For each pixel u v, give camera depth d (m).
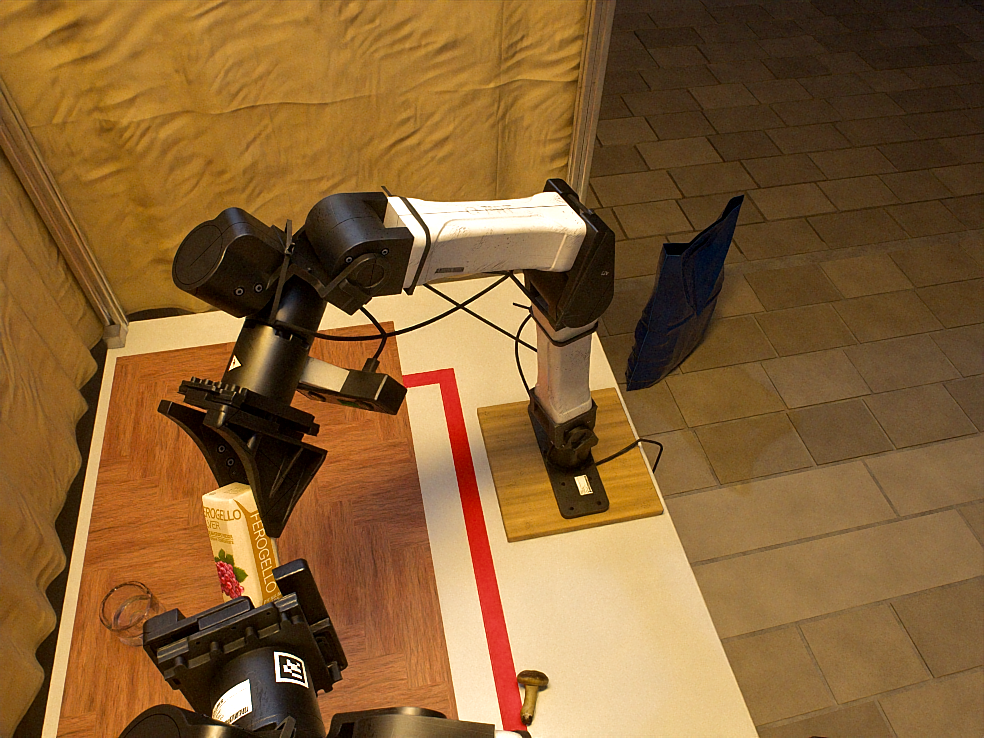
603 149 3.012
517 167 1.179
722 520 1.915
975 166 3.013
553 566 0.956
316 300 0.577
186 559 0.945
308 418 0.570
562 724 0.831
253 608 0.418
